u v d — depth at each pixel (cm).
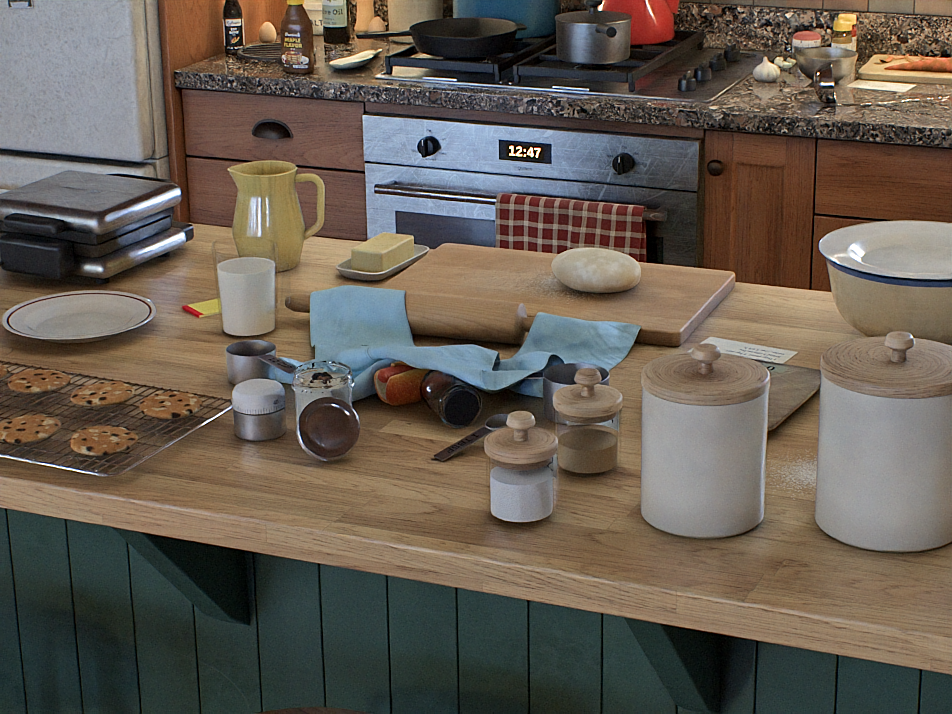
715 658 235.3
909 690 229.5
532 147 420.0
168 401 242.3
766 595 197.1
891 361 206.0
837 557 204.9
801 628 194.1
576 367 246.0
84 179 309.8
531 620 246.8
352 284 294.8
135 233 301.3
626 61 427.7
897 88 419.0
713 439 205.4
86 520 225.4
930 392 199.4
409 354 244.6
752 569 202.6
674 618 199.4
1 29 448.6
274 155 448.0
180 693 272.9
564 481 224.5
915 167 391.7
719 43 462.0
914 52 445.1
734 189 408.2
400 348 246.0
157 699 274.9
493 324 266.2
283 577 259.8
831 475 207.0
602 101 411.7
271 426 236.8
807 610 193.9
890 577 200.4
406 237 303.4
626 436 236.9
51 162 455.1
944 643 188.7
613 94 416.2
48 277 294.8
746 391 204.7
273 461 231.4
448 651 253.2
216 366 262.2
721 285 284.3
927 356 207.4
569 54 424.9
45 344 271.5
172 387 255.0
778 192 405.1
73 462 232.0
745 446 206.8
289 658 263.6
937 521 204.9
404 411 245.8
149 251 302.0
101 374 260.0
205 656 269.1
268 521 215.7
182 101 453.1
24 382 249.2
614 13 428.5
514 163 422.9
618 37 423.2
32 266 295.4
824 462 208.0
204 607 258.0
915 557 204.7
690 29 463.7
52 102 449.4
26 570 276.9
